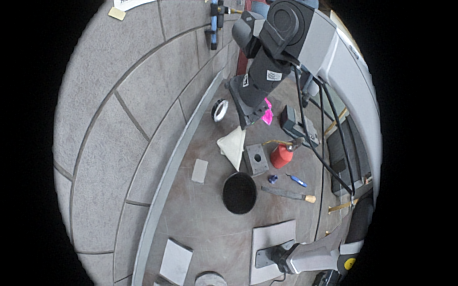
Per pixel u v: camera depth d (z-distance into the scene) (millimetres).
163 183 320
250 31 101
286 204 357
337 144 1160
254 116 207
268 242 288
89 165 92
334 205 976
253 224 334
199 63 451
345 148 62
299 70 620
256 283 214
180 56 304
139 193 293
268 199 370
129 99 181
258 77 132
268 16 55
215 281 227
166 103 335
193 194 377
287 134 499
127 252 203
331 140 1390
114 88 128
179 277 219
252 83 150
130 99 184
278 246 268
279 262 191
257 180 403
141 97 218
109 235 133
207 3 253
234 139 341
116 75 118
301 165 428
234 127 504
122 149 197
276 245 277
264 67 113
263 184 396
